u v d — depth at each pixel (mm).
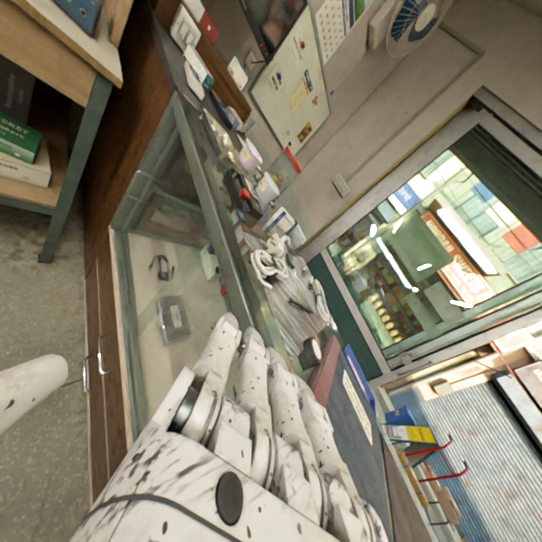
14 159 529
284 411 69
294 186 2029
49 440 558
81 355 697
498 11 1260
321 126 1666
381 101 1617
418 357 1348
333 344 444
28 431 537
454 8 1393
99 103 477
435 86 1416
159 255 719
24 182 569
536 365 3652
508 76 1208
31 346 611
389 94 1587
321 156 1884
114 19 491
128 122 624
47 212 605
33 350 611
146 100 553
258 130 1387
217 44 921
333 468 62
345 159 1747
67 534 513
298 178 2010
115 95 735
